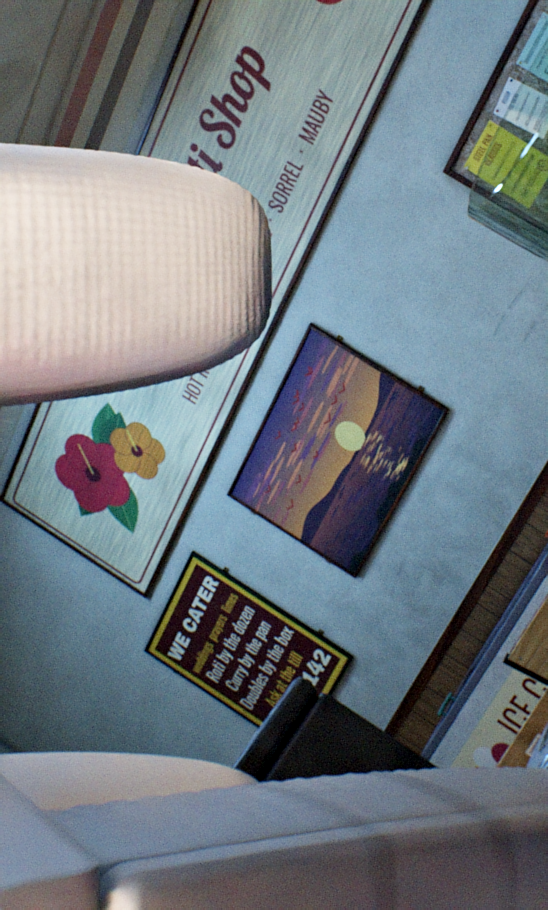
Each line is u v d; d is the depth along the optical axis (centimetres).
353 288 640.8
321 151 623.8
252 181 639.9
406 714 703.7
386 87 603.8
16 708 793.6
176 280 15.0
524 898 5.7
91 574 745.0
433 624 682.2
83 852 5.2
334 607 698.8
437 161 608.3
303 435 672.3
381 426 656.4
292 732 34.9
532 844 5.8
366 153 618.3
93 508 729.1
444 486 656.6
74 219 14.5
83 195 14.6
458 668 685.2
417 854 5.5
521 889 5.7
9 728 800.3
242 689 732.7
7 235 14.3
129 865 5.2
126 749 775.0
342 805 5.9
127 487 717.5
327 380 658.6
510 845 5.7
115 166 15.0
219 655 730.9
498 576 661.7
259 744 34.1
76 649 764.8
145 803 6.0
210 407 685.4
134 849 5.3
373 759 35.0
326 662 709.1
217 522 706.9
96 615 752.6
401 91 604.0
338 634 703.0
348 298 643.2
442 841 5.6
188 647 736.2
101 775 15.3
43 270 14.4
